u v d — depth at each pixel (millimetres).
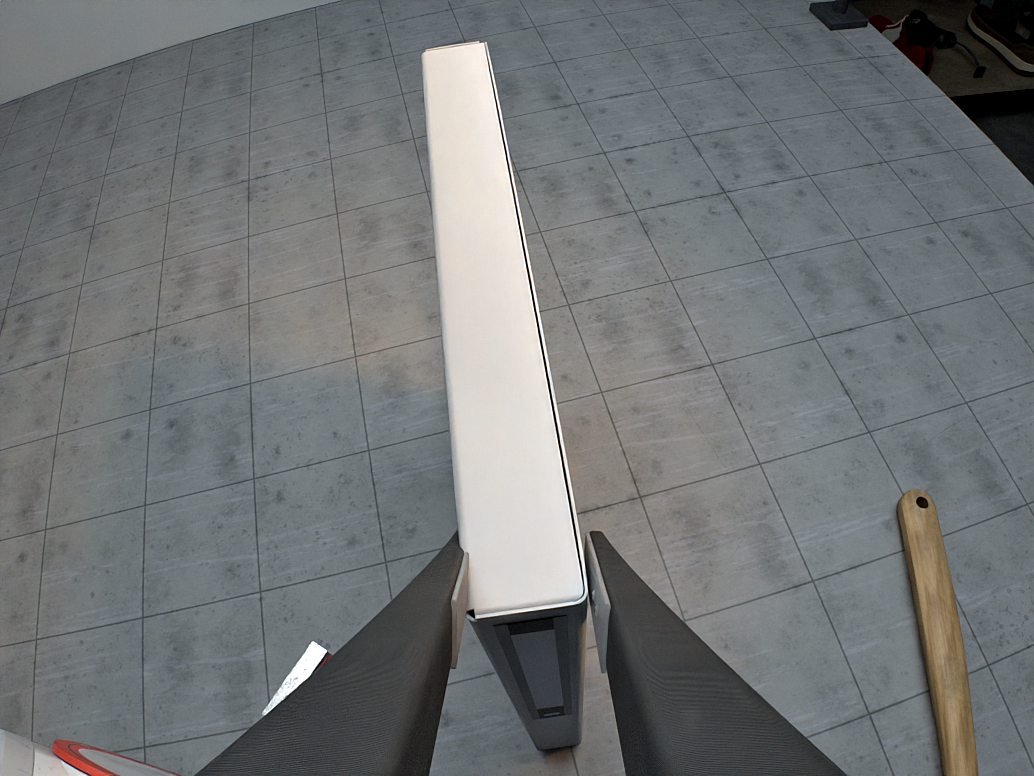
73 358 651
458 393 201
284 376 613
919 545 457
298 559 518
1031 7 1632
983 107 1979
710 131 747
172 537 537
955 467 508
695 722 95
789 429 541
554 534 175
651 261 648
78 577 523
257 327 648
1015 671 421
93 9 901
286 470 561
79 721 460
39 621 504
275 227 723
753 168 709
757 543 493
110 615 504
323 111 833
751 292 619
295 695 100
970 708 395
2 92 953
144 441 589
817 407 549
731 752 87
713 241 656
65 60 948
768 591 474
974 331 575
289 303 661
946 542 477
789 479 518
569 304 629
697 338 596
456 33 907
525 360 205
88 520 551
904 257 627
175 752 445
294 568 515
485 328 213
